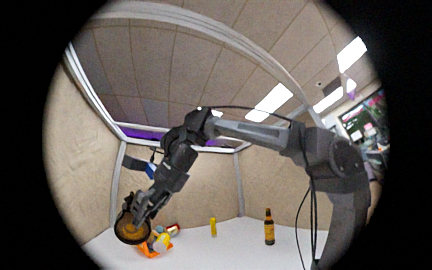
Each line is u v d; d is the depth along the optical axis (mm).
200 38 780
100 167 357
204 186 839
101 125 363
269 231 325
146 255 193
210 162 983
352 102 1209
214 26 147
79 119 193
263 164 759
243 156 1026
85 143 243
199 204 737
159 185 145
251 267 177
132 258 155
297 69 1066
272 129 134
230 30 156
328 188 71
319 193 312
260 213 654
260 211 661
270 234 315
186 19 127
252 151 913
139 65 907
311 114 400
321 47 610
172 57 942
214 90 1546
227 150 1102
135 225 105
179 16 117
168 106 1759
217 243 388
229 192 909
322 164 83
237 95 1674
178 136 218
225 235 476
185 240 411
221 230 554
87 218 156
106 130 416
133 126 541
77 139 189
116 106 1426
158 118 2052
